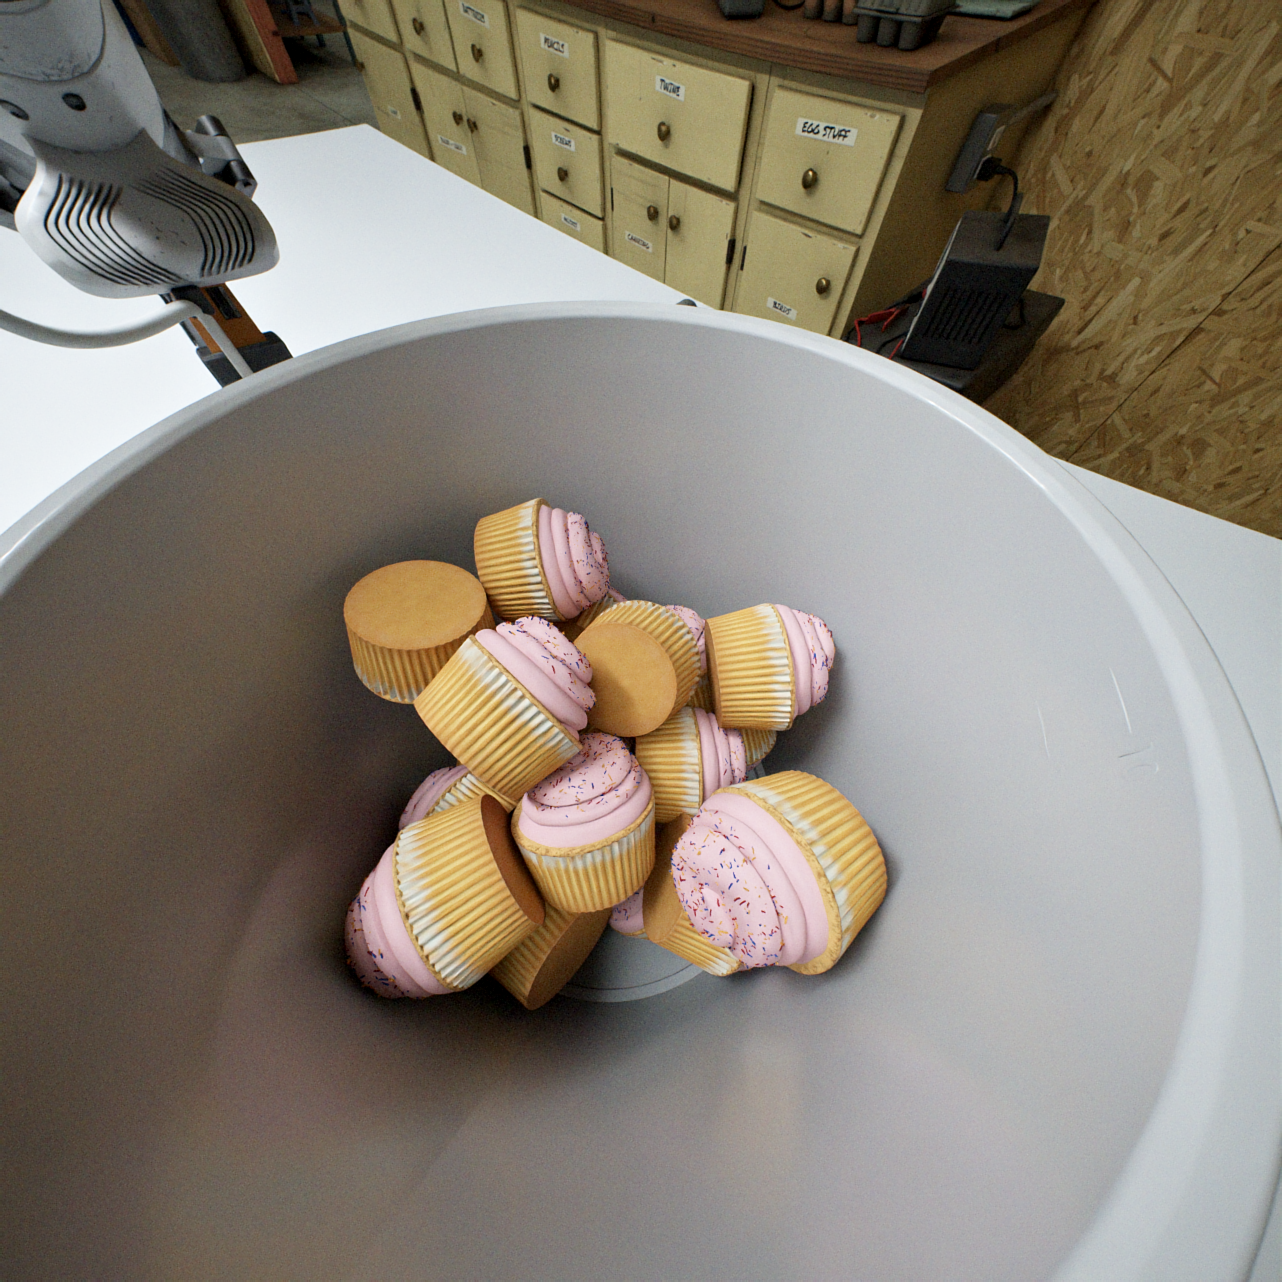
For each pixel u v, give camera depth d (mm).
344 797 214
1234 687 379
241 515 166
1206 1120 70
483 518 231
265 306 686
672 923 192
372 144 1016
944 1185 80
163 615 148
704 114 1242
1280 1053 73
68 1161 82
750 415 204
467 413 206
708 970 202
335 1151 104
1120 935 92
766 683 202
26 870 106
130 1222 79
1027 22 1044
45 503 130
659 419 219
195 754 151
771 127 1164
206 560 159
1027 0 1063
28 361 598
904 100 1005
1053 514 134
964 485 157
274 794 176
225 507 162
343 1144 107
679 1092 144
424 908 157
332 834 199
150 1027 105
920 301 1011
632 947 283
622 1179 109
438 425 204
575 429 225
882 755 202
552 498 251
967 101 1073
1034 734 133
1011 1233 70
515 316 188
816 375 180
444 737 155
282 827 175
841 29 1096
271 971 138
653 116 1336
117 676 136
